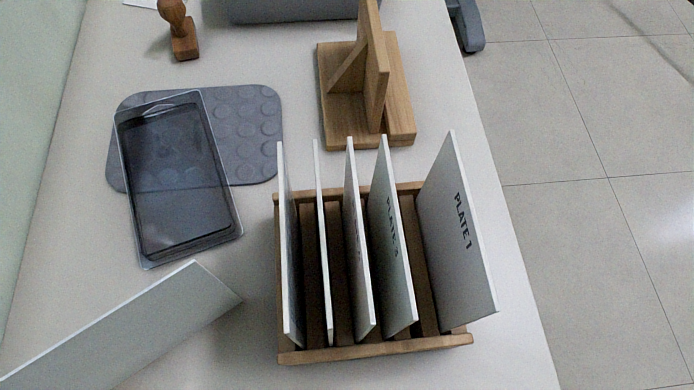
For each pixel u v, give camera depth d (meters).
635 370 0.980
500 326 0.324
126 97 0.412
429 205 0.292
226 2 0.426
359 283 0.228
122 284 0.330
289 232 0.233
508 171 1.216
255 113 0.402
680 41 1.482
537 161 1.234
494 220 0.364
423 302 0.291
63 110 0.403
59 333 0.312
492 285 0.197
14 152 0.344
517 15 1.513
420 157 0.391
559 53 1.434
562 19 1.512
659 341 1.012
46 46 0.397
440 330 0.289
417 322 0.295
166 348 0.301
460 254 0.235
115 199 0.362
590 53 1.439
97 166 0.376
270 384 0.301
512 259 0.348
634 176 1.221
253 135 0.391
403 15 0.475
